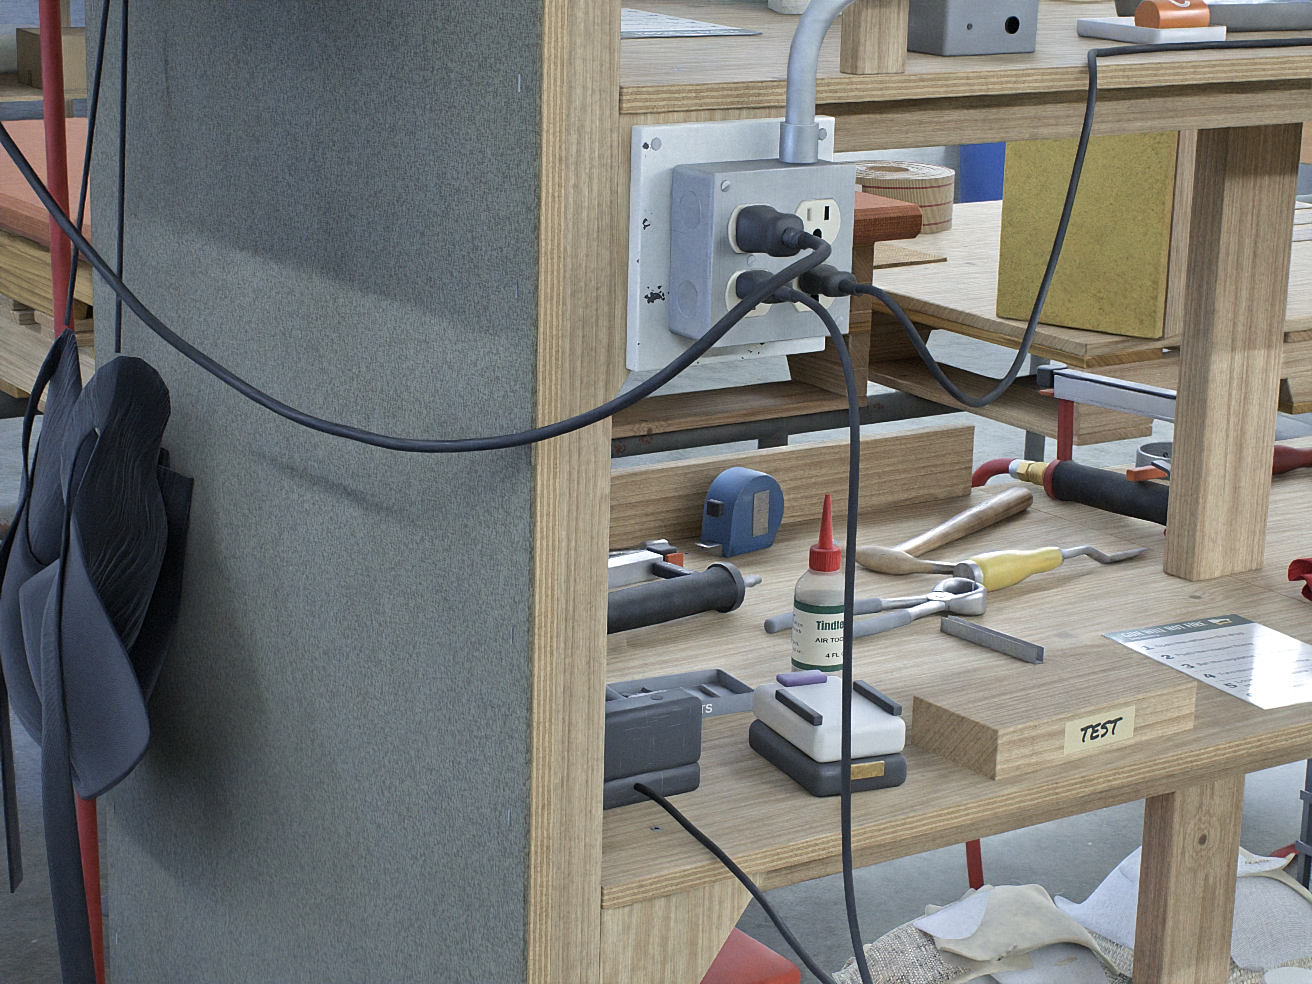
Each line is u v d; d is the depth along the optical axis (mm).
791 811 1814
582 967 1688
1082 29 1950
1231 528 2382
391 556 1740
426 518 1694
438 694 1709
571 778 1650
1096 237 3567
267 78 1806
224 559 1960
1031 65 1737
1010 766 1886
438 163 1627
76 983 2001
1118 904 2726
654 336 1596
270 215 1828
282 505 1867
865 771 1841
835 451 2536
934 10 1778
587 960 1689
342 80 1717
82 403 1940
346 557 1794
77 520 1908
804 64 1573
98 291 2098
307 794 1890
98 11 2031
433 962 1759
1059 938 2574
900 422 6319
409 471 1706
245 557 1929
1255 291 2331
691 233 1564
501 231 1574
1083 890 3653
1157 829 2445
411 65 1640
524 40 1527
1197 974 2492
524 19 1525
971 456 2633
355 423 1760
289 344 1828
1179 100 1864
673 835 1767
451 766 1706
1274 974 2395
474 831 1691
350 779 1830
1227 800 2461
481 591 1646
